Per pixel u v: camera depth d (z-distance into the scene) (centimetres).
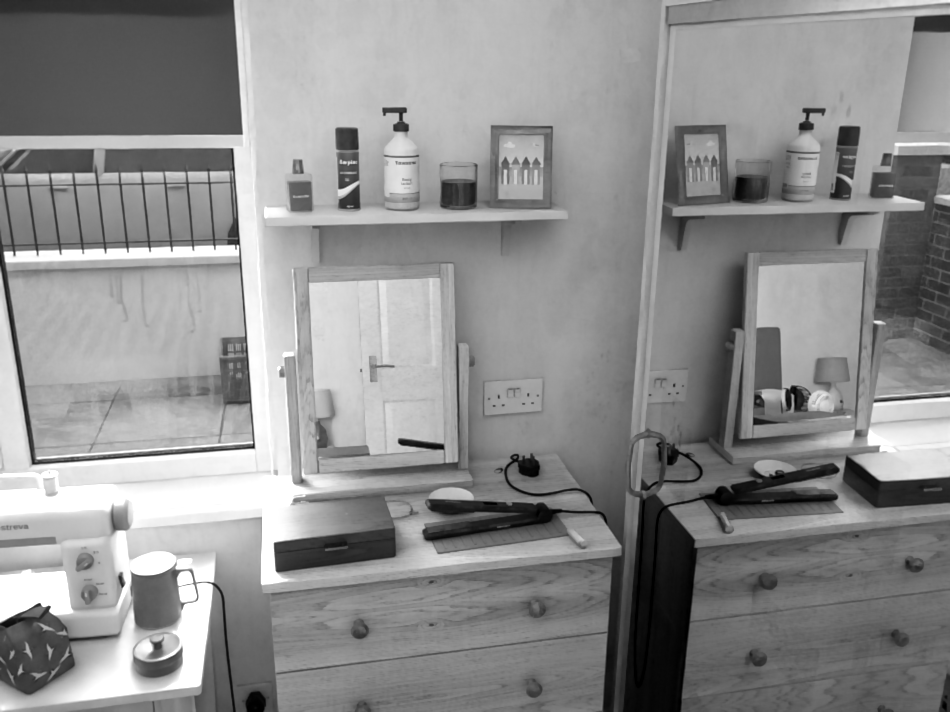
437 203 194.2
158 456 218.2
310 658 172.0
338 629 171.3
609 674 247.4
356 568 169.0
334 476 200.9
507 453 219.1
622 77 196.1
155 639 167.2
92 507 171.2
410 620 174.1
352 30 181.4
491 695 183.9
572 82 194.1
